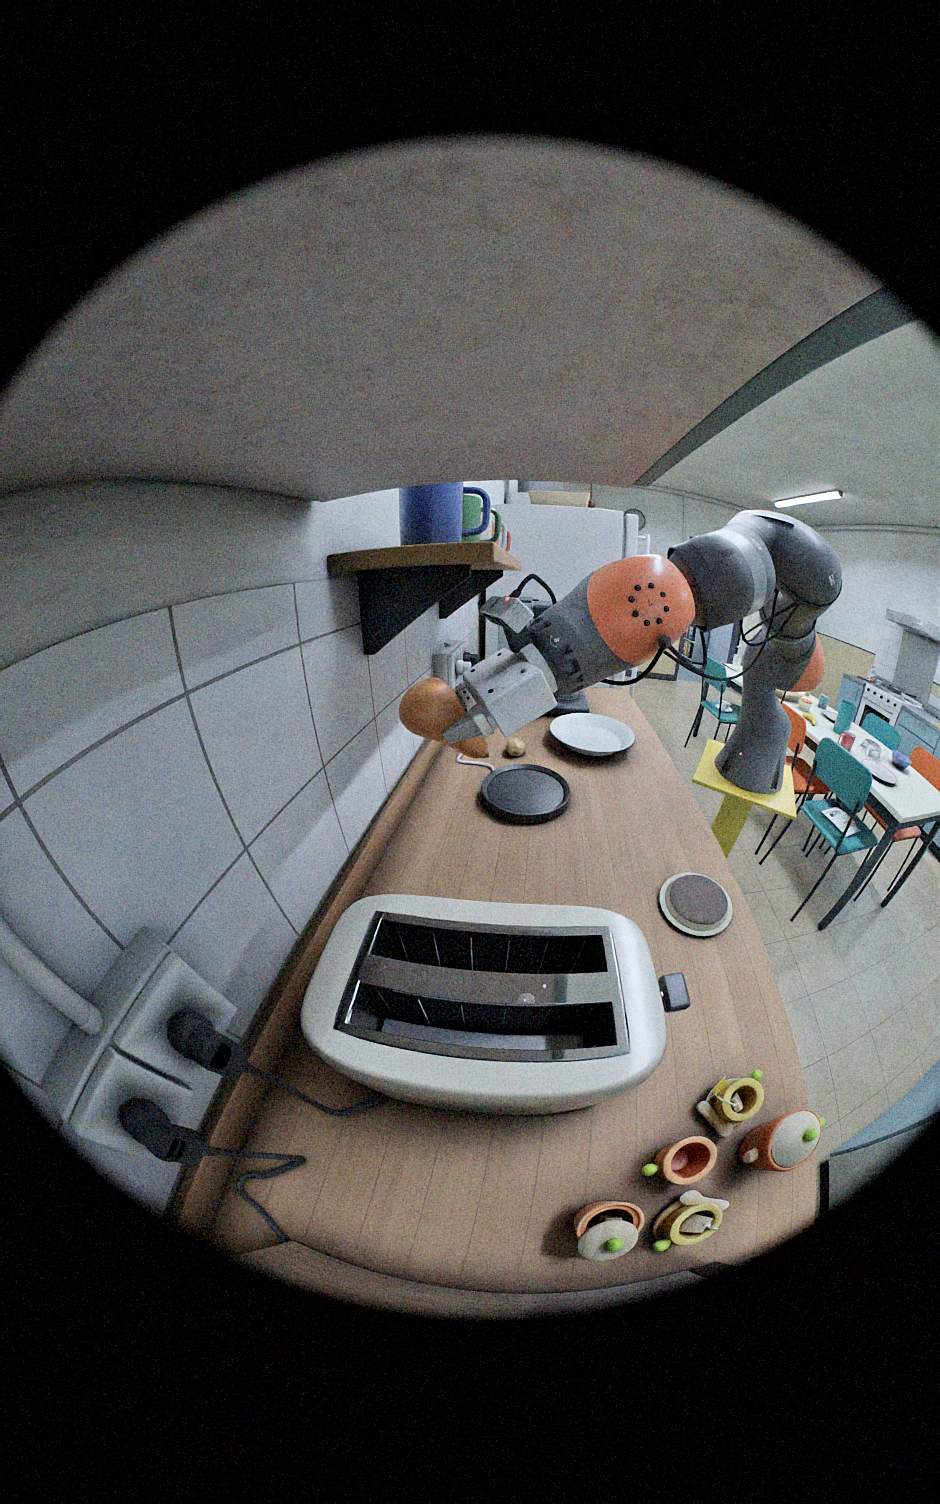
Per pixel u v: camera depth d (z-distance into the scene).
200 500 0.156
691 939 0.363
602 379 0.089
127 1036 0.053
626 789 0.707
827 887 1.164
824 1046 0.443
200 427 0.079
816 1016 0.584
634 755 0.843
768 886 1.301
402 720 0.353
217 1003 0.134
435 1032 0.195
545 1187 0.101
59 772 0.080
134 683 0.136
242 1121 0.107
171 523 0.138
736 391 0.069
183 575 0.163
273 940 0.265
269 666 0.275
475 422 0.145
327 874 0.384
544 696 0.333
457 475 0.252
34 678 0.061
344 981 0.175
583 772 0.773
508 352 0.076
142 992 0.084
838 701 2.456
